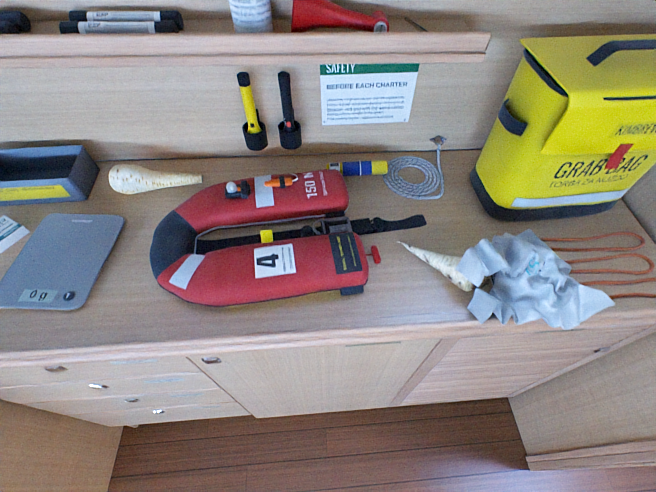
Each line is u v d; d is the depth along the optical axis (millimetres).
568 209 730
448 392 1150
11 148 745
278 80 667
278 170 830
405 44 538
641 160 630
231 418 1332
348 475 1236
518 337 719
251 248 619
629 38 599
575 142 554
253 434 1302
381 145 864
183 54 525
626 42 528
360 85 727
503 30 658
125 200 761
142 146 810
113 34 499
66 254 655
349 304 631
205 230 692
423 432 1322
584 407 992
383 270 675
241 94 684
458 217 760
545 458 1163
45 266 639
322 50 536
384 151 898
